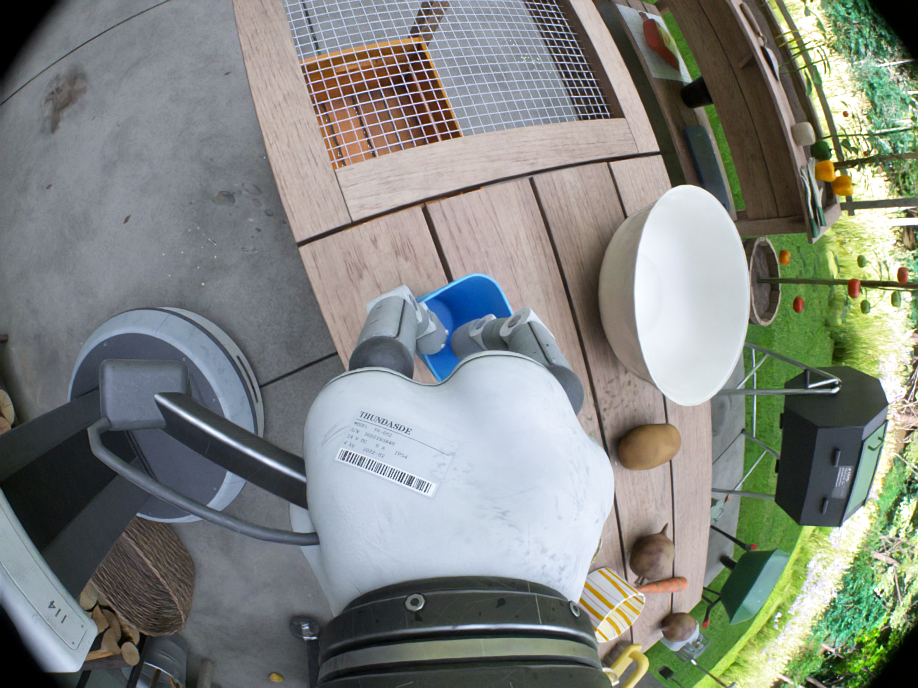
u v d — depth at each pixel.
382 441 0.074
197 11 0.706
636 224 0.287
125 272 0.790
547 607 0.051
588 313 0.377
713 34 0.798
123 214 0.761
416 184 0.298
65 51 0.496
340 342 0.291
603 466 0.093
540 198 0.343
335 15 0.902
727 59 0.817
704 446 0.500
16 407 0.621
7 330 0.591
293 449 1.046
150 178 0.781
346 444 0.075
